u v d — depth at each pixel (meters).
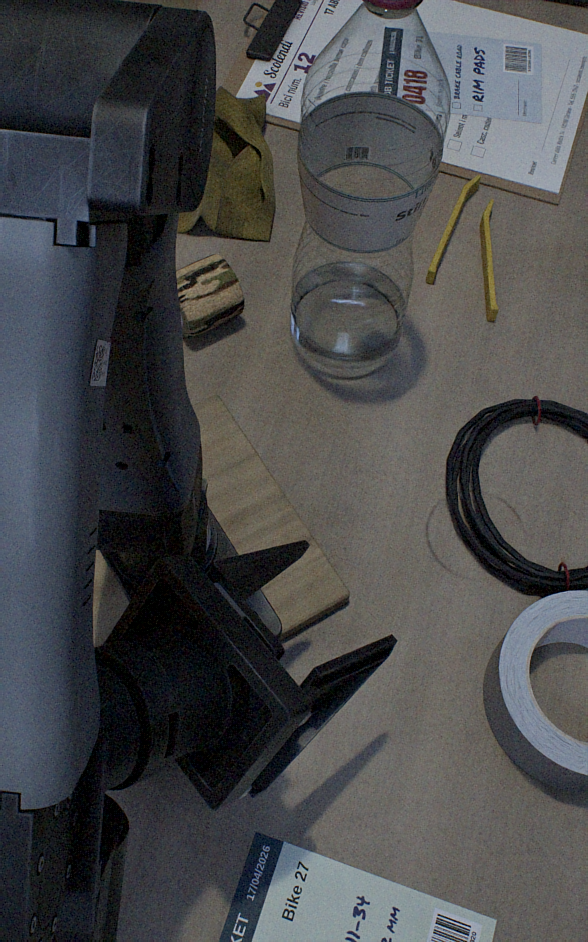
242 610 0.473
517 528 0.685
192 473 0.498
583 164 0.855
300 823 0.586
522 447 0.716
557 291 0.787
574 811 0.595
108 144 0.237
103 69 0.288
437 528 0.683
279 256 0.794
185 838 0.580
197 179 0.324
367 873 0.574
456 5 0.943
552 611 0.606
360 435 0.716
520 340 0.762
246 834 0.582
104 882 0.383
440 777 0.602
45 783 0.287
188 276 0.719
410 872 0.576
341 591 0.642
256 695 0.455
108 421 0.440
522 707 0.576
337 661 0.472
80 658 0.300
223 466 0.683
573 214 0.827
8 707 0.282
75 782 0.300
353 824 0.587
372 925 0.561
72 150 0.240
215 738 0.453
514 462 0.710
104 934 0.402
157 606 0.488
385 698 0.624
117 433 0.448
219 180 0.811
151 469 0.470
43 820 0.301
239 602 0.477
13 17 0.292
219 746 0.470
